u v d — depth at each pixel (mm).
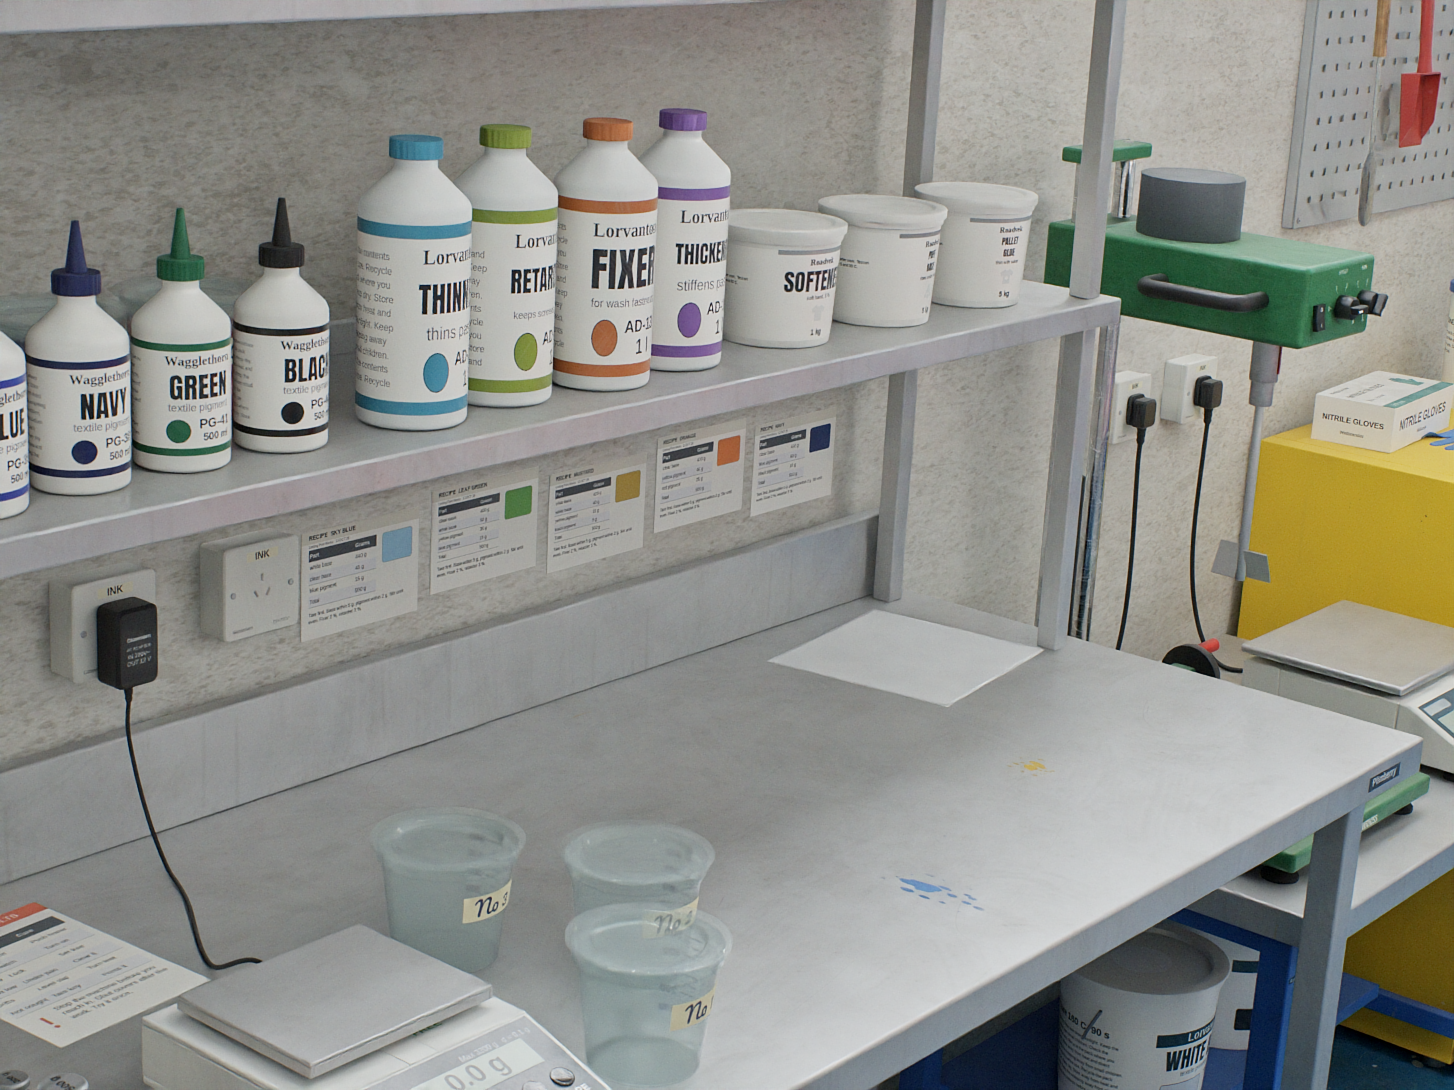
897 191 2931
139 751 2187
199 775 2247
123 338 1791
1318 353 3868
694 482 2760
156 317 1839
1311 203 3694
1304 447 3703
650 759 2458
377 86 2281
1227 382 3661
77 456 1785
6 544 1691
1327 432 3742
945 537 3174
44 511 1756
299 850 2207
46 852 2133
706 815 2331
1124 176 3088
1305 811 2438
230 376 1881
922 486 3108
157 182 2117
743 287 2387
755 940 2081
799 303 2387
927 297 2540
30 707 2137
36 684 2136
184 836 2222
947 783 2438
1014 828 2339
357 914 2089
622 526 2682
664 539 2743
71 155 2045
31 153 2015
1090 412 3380
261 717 2289
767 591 2841
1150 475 3546
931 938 2102
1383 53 3606
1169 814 2391
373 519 2397
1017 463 3266
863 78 2834
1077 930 2134
